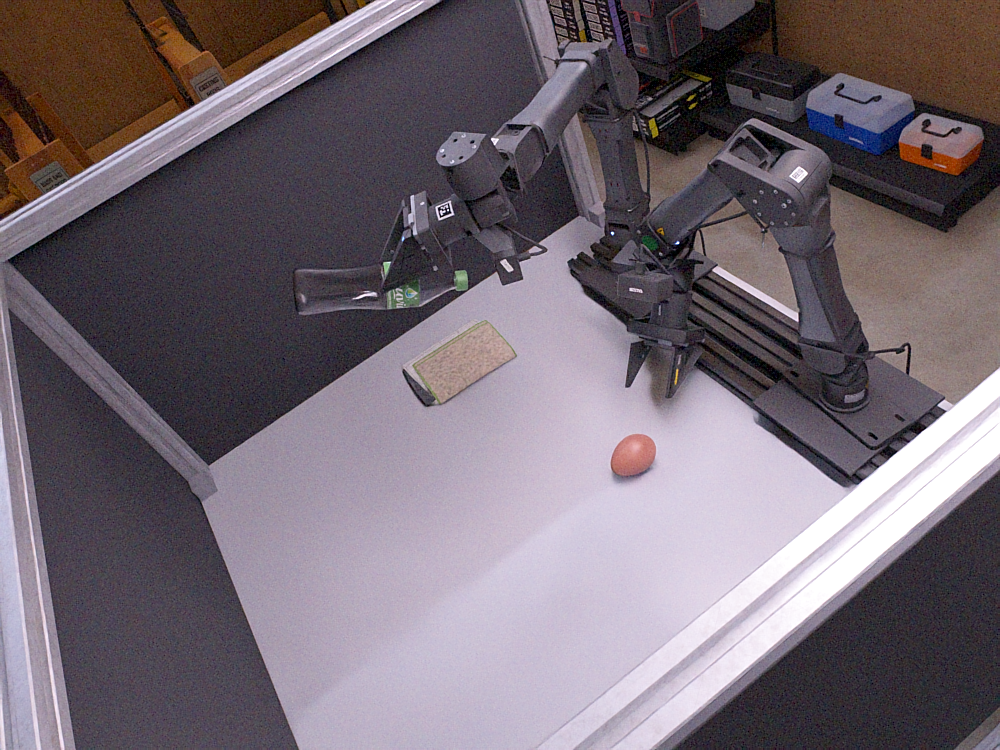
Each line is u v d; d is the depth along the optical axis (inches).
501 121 59.42
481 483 52.19
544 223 66.69
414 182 58.30
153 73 186.35
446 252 42.61
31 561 26.67
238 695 40.70
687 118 114.42
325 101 51.79
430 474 54.11
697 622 17.13
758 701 16.77
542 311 61.55
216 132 47.73
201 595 45.59
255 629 50.11
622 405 52.81
